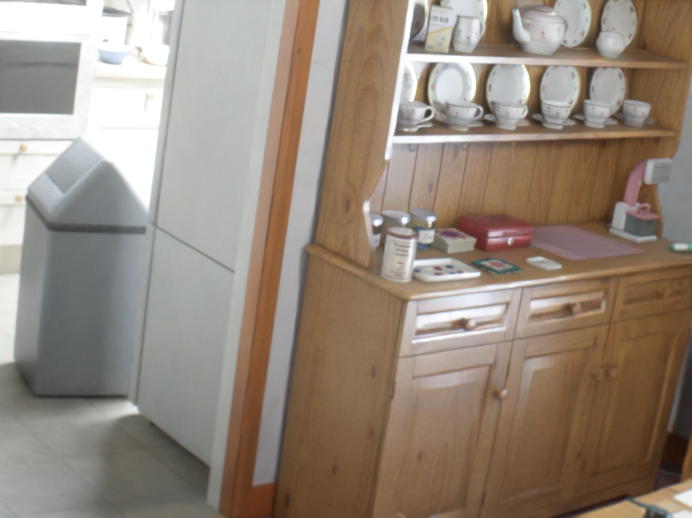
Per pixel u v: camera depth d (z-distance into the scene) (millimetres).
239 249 3871
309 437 3822
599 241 4340
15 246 5701
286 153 3757
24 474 3898
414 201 4068
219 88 4164
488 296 3742
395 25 3652
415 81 3958
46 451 4089
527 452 3980
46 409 4406
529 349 3894
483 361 3777
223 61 4155
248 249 3839
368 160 3705
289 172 3774
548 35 4057
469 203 4217
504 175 4295
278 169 3760
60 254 4438
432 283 3646
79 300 4492
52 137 5658
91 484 3927
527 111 4312
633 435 4313
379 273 3664
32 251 4575
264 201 3792
